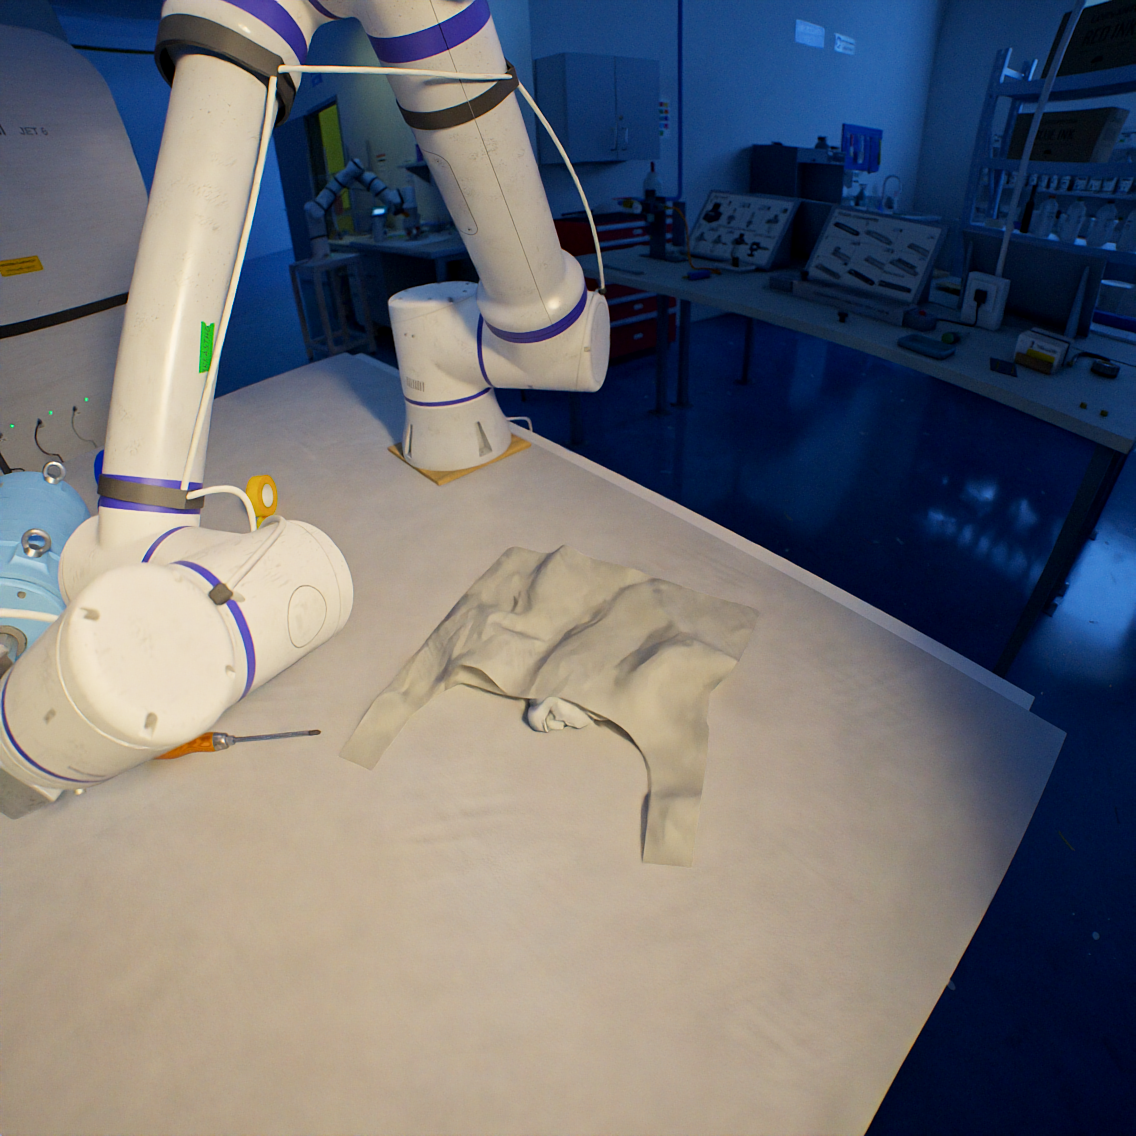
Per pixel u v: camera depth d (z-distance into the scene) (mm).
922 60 4746
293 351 4555
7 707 266
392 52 437
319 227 3663
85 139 1604
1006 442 2855
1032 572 1991
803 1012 372
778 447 2806
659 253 2312
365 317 4075
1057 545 1266
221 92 376
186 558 343
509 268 715
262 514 935
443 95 479
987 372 1286
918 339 1455
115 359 1992
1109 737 1386
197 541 384
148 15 5697
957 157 5142
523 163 594
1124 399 1183
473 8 422
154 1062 344
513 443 1099
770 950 415
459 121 508
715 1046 359
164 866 468
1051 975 956
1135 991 924
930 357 1355
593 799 540
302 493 1013
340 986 397
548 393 3419
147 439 389
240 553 365
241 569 332
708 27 3283
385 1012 383
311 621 397
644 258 2352
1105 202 4335
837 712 602
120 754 260
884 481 2537
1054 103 4320
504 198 614
